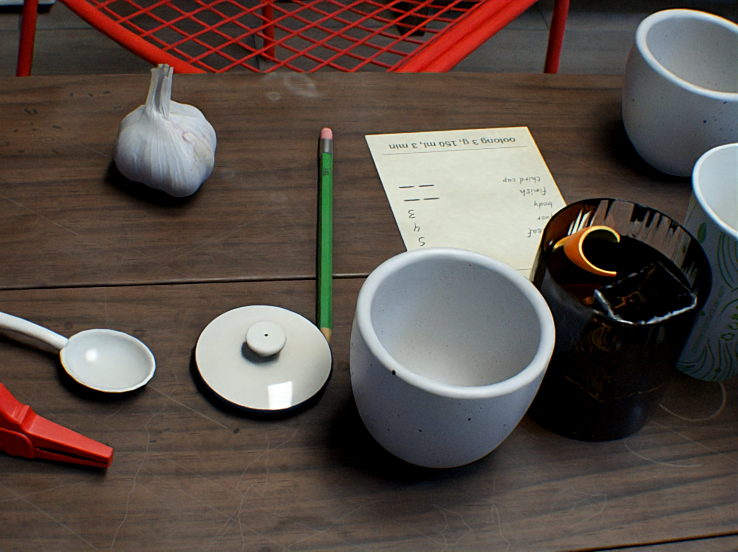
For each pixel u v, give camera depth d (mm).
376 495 594
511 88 828
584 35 2212
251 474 593
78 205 703
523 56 2142
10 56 1978
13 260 669
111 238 689
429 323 626
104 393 615
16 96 763
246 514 577
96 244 684
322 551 569
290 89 798
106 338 629
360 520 583
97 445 574
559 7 1557
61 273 666
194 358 627
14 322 619
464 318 623
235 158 746
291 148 759
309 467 600
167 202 714
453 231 725
